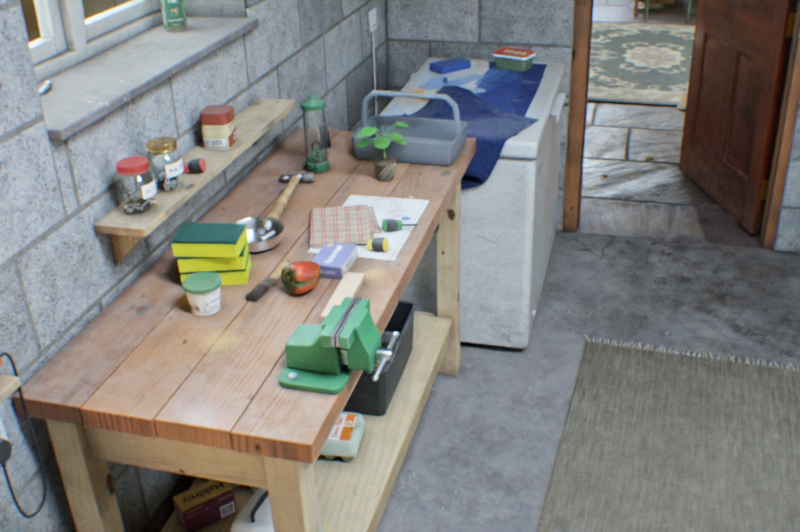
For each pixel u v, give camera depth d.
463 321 3.303
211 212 2.425
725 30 4.178
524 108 3.227
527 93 3.388
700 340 3.364
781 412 2.948
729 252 3.993
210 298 1.918
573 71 3.881
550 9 3.756
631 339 3.387
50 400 1.676
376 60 3.881
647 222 4.300
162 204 1.999
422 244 2.246
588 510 2.577
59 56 2.143
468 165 2.967
